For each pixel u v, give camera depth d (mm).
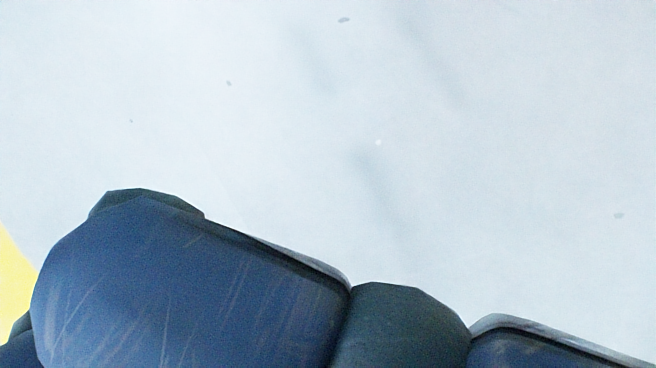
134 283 69
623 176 611
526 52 592
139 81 673
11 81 702
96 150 710
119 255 69
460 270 674
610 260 640
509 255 659
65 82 690
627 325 659
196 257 70
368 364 68
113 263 69
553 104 602
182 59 657
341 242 690
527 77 599
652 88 581
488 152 628
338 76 632
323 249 697
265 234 704
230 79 654
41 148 722
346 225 682
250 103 658
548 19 579
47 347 71
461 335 72
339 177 666
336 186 670
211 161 688
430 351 69
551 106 603
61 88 693
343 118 645
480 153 630
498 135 621
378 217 672
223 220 708
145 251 70
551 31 582
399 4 599
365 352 69
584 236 638
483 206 647
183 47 652
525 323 73
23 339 83
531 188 632
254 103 657
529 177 629
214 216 709
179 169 698
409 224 668
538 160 622
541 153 619
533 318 676
